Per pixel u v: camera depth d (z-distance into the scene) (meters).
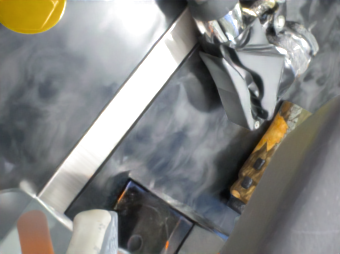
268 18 0.552
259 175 0.609
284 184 0.076
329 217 0.070
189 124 0.571
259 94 0.550
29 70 0.459
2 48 0.440
